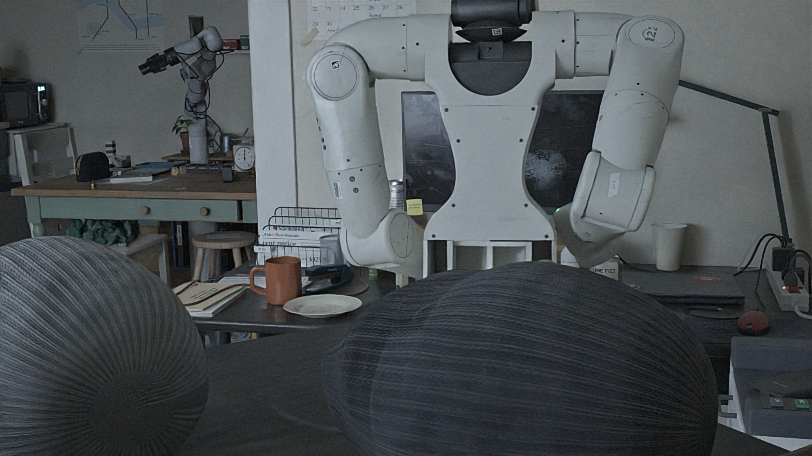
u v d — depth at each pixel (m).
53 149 6.256
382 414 0.194
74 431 0.209
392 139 2.745
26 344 0.210
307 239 2.650
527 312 0.192
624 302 0.197
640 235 2.633
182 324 0.230
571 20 1.502
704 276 2.376
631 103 1.357
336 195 1.570
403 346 0.197
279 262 2.326
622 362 0.185
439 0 2.649
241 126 6.216
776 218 2.546
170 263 6.168
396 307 0.208
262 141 2.822
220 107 6.227
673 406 0.185
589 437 0.181
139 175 4.444
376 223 1.574
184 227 6.121
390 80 2.718
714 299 2.208
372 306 0.211
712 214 2.581
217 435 0.271
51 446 0.209
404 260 1.604
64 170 6.381
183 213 4.093
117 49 6.317
